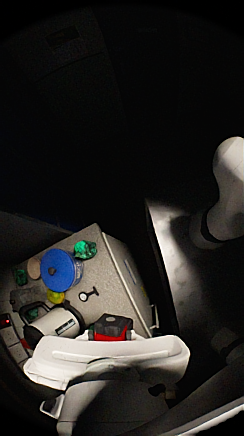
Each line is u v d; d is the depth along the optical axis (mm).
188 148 1545
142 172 1572
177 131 1644
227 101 1004
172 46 501
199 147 1522
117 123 1537
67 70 626
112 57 631
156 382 74
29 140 520
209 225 328
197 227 416
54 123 963
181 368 82
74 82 793
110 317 194
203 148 1508
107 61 664
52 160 765
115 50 548
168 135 1649
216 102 1162
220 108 1183
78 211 877
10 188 321
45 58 384
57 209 601
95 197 1606
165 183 1488
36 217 417
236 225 238
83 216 932
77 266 459
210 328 368
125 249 969
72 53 454
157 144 1638
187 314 408
